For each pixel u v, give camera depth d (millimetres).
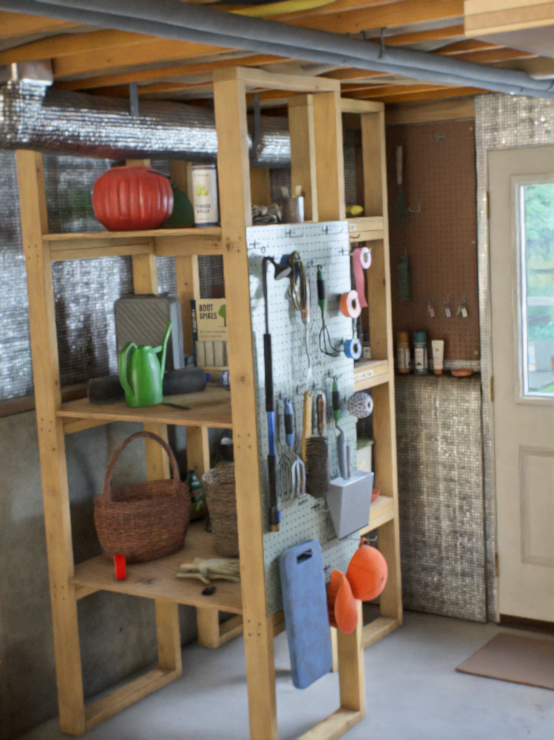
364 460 4937
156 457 4515
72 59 3377
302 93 4365
